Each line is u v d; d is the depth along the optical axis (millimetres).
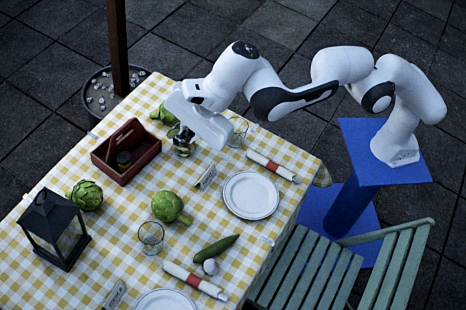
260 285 1616
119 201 1409
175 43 2997
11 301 1164
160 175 1488
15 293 1180
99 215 1370
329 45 3219
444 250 2328
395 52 3303
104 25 3020
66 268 1236
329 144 2655
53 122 2468
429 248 2330
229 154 1578
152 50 2925
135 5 3195
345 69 1167
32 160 2302
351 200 2003
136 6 3189
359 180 1671
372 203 2432
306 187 1541
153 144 1540
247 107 2735
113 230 1348
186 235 1374
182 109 1156
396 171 1723
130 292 1242
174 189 1465
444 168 2680
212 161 1551
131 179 1463
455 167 2699
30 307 1165
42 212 1073
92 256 1287
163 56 2903
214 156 1564
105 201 1402
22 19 2965
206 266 1279
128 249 1319
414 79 1345
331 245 1752
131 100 1662
